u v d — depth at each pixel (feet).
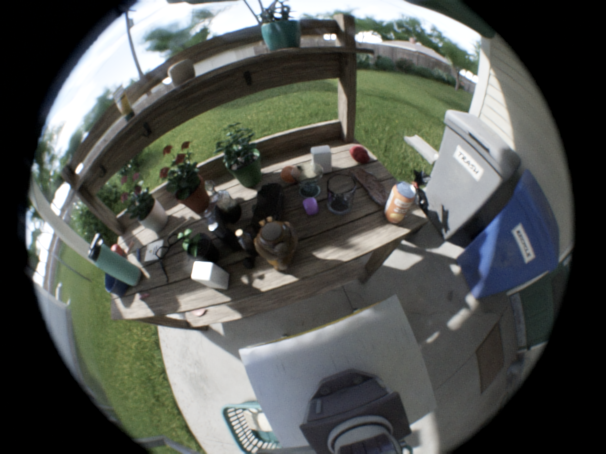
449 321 2.820
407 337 1.267
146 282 1.478
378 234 1.507
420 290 3.485
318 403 0.795
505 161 1.287
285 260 1.266
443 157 3.015
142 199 1.563
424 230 4.335
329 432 0.468
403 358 1.151
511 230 1.501
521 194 1.077
